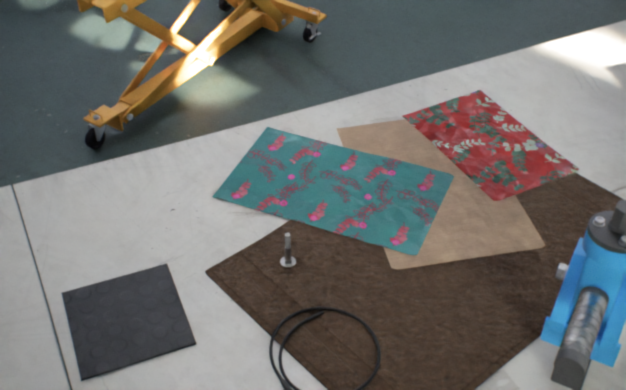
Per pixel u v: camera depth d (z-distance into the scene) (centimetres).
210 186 146.8
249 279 129.8
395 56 311.0
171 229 138.7
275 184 147.0
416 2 340.8
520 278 130.1
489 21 329.3
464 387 115.0
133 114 274.5
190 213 141.6
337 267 131.7
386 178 147.5
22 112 283.7
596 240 97.0
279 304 125.9
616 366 118.5
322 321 123.5
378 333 121.9
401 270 131.3
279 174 149.0
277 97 291.3
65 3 338.3
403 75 301.6
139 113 277.5
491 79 171.8
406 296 127.2
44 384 116.1
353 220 139.6
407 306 125.7
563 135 157.8
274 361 118.6
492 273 130.8
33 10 333.7
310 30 315.3
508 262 132.6
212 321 124.0
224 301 126.9
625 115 162.3
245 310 125.1
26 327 123.4
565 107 164.4
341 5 339.2
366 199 143.4
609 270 99.7
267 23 317.7
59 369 117.9
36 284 129.7
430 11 335.4
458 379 116.0
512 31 323.5
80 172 149.6
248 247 135.0
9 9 333.9
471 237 136.6
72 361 118.8
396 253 133.8
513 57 177.9
